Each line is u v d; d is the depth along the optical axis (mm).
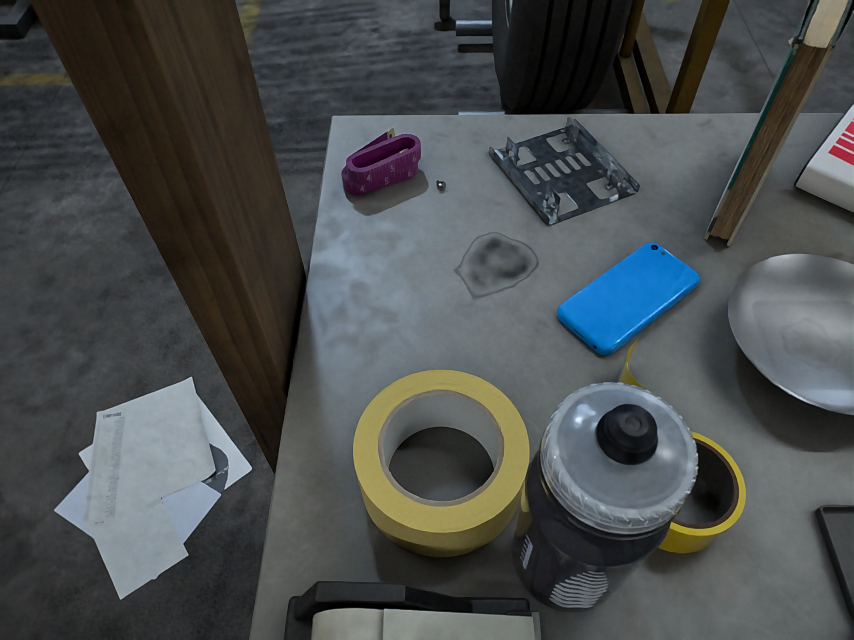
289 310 541
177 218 368
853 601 407
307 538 444
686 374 515
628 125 697
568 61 1668
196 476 1475
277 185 501
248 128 425
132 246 1895
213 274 407
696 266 580
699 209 622
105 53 287
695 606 415
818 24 455
